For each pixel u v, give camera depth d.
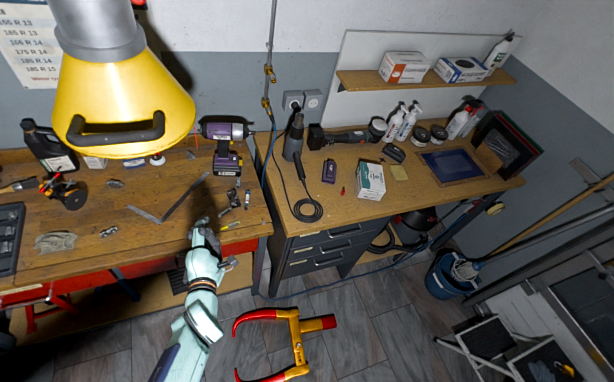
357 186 1.350
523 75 1.590
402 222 2.117
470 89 1.727
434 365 1.828
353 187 1.366
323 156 1.452
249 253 1.813
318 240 1.360
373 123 1.493
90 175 1.207
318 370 1.695
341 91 1.374
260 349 1.705
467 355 1.676
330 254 1.563
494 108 1.766
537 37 1.500
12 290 0.977
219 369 1.611
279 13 1.069
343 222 1.248
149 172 1.268
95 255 1.023
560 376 1.447
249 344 1.710
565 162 1.475
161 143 0.648
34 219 1.058
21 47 0.896
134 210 1.150
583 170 1.400
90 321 1.449
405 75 1.313
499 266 1.903
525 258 1.739
